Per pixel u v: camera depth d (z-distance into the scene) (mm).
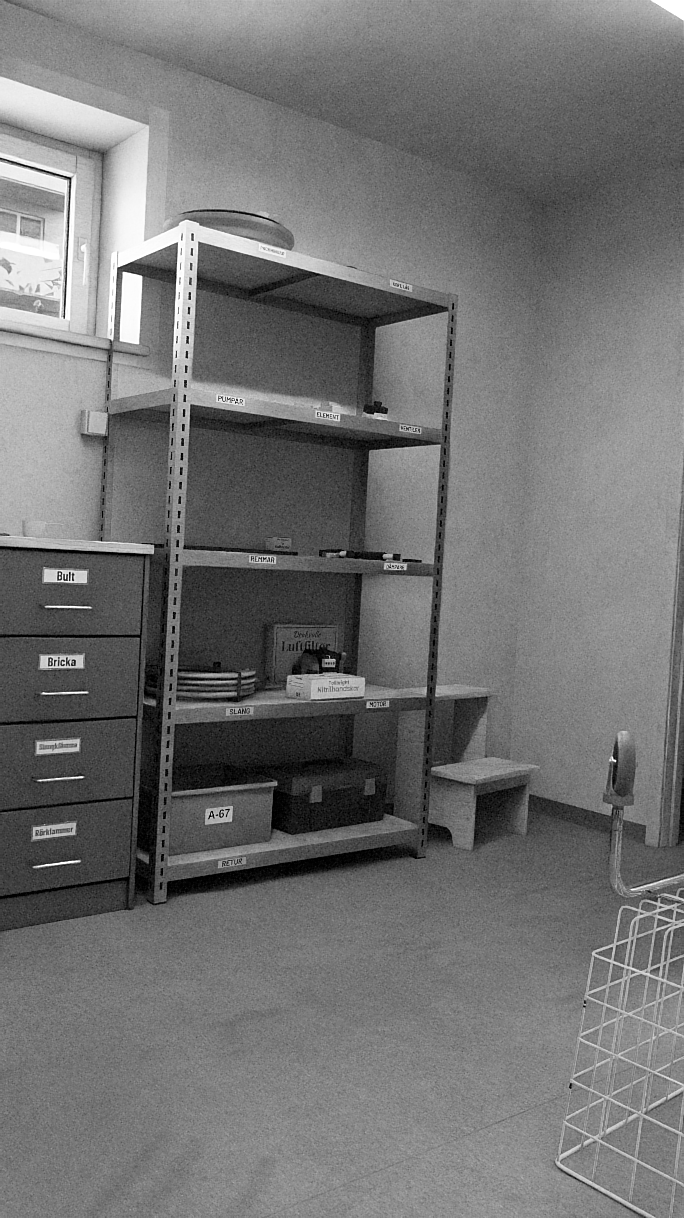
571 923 2826
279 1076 1903
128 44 3045
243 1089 1849
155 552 2825
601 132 3473
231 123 3289
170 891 2913
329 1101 1824
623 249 3861
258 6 2797
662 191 3733
